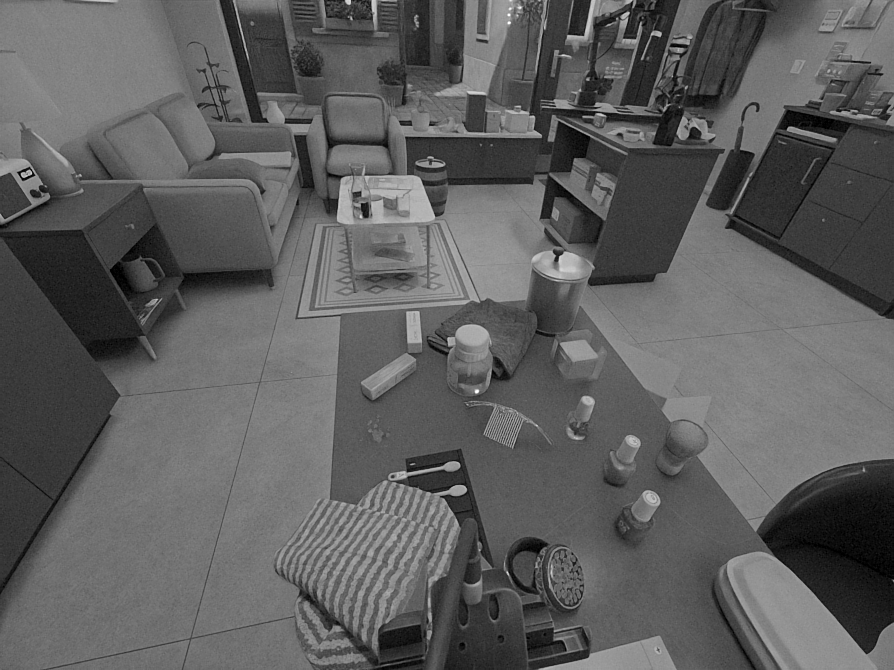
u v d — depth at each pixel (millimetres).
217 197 1770
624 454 469
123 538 1124
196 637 956
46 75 1654
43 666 900
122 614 984
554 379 645
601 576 414
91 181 1675
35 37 1616
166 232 1818
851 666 315
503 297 2238
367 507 444
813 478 669
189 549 1110
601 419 584
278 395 1575
